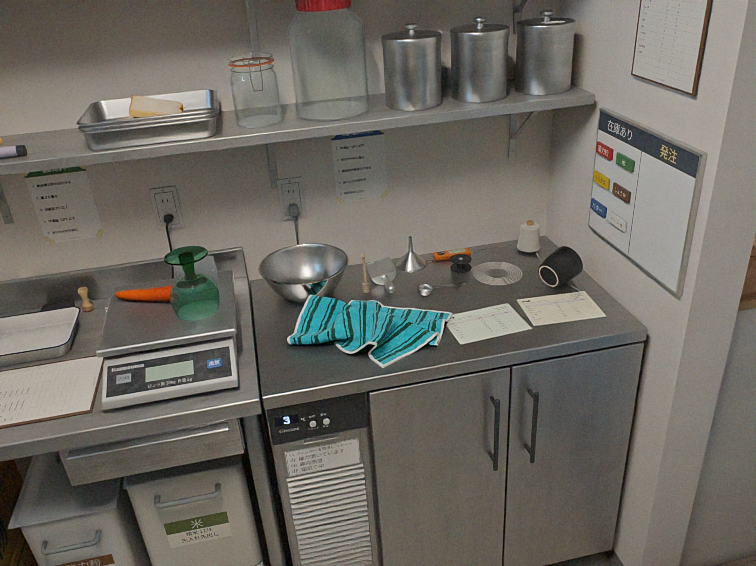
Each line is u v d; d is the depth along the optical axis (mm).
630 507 1812
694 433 1603
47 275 1793
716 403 1634
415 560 1752
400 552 1725
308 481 1571
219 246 1874
